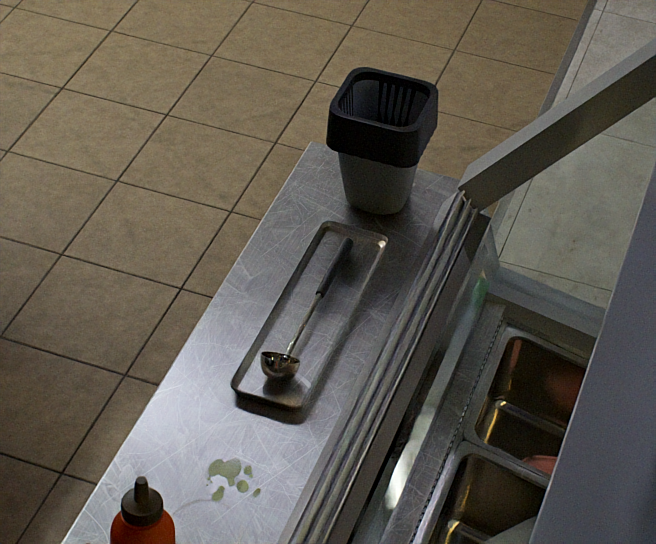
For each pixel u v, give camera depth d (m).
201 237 4.021
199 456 2.064
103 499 2.000
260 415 2.124
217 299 2.293
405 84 2.444
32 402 3.559
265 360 2.142
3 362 3.649
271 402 2.129
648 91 2.293
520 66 4.687
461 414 2.354
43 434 3.488
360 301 2.305
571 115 2.351
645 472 1.551
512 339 2.524
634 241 1.819
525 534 2.369
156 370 3.657
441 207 2.476
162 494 2.012
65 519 3.312
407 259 2.381
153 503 1.753
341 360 2.212
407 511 2.208
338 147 2.383
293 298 2.295
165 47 4.662
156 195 4.139
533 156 2.404
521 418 2.581
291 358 2.180
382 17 4.846
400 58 4.681
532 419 2.583
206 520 1.984
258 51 4.670
